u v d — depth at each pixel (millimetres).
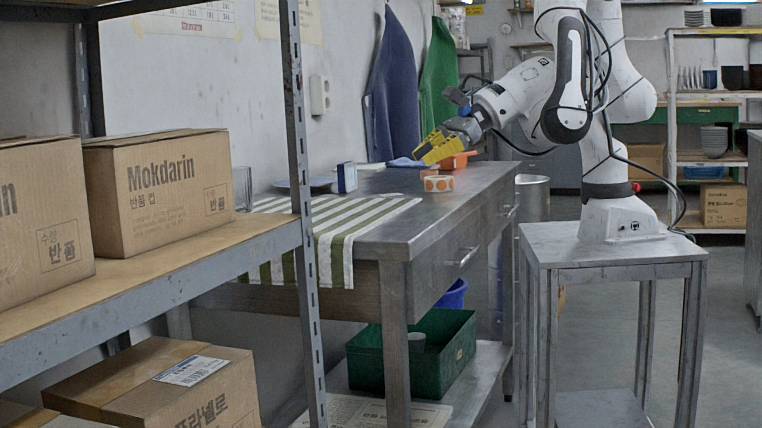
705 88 4531
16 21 1102
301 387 2122
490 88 1364
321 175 2199
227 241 946
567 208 5949
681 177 6274
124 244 863
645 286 1846
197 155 1002
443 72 3273
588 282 1475
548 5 1373
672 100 4209
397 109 2697
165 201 938
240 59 1796
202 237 982
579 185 6470
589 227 1625
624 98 1538
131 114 1404
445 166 2152
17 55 1110
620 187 1589
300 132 1092
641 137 6584
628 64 1547
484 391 2006
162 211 932
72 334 641
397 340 1262
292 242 1073
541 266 1477
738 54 6092
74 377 1030
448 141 1323
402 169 2235
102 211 866
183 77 1569
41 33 1160
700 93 4135
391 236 1253
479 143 6328
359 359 2047
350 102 2470
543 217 2757
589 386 2453
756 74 4034
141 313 742
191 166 990
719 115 5851
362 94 2573
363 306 1319
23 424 818
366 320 1321
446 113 3290
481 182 1853
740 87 4279
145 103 1445
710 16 4091
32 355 591
